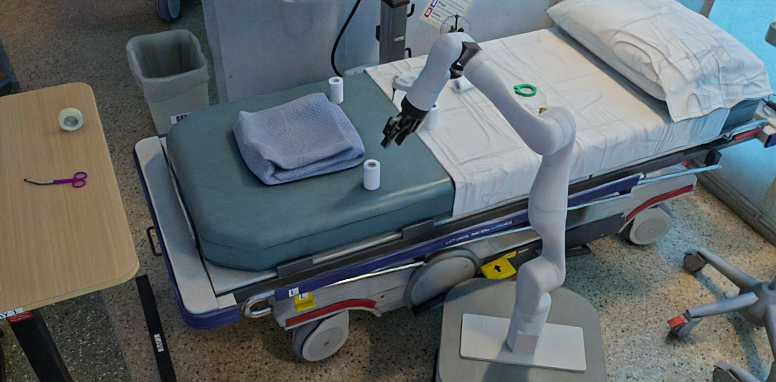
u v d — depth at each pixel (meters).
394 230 2.015
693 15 2.469
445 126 2.190
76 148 1.716
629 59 2.340
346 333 2.287
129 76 3.504
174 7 3.861
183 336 2.369
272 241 1.834
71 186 1.615
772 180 2.722
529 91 2.350
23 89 3.390
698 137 2.377
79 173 1.647
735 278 2.479
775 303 2.361
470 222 2.111
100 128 1.778
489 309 2.123
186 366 2.283
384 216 1.952
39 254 1.458
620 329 2.457
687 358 2.377
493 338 2.033
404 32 2.894
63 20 3.887
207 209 1.883
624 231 2.705
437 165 2.053
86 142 1.734
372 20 3.233
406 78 1.813
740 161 2.838
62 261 1.447
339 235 1.921
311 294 1.977
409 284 2.227
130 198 2.856
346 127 2.120
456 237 2.034
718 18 2.754
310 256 1.908
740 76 2.346
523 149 2.117
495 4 3.485
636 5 2.498
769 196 2.751
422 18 2.760
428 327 2.434
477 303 2.138
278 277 1.900
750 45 2.654
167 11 3.818
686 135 2.338
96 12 3.965
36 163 1.669
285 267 1.884
